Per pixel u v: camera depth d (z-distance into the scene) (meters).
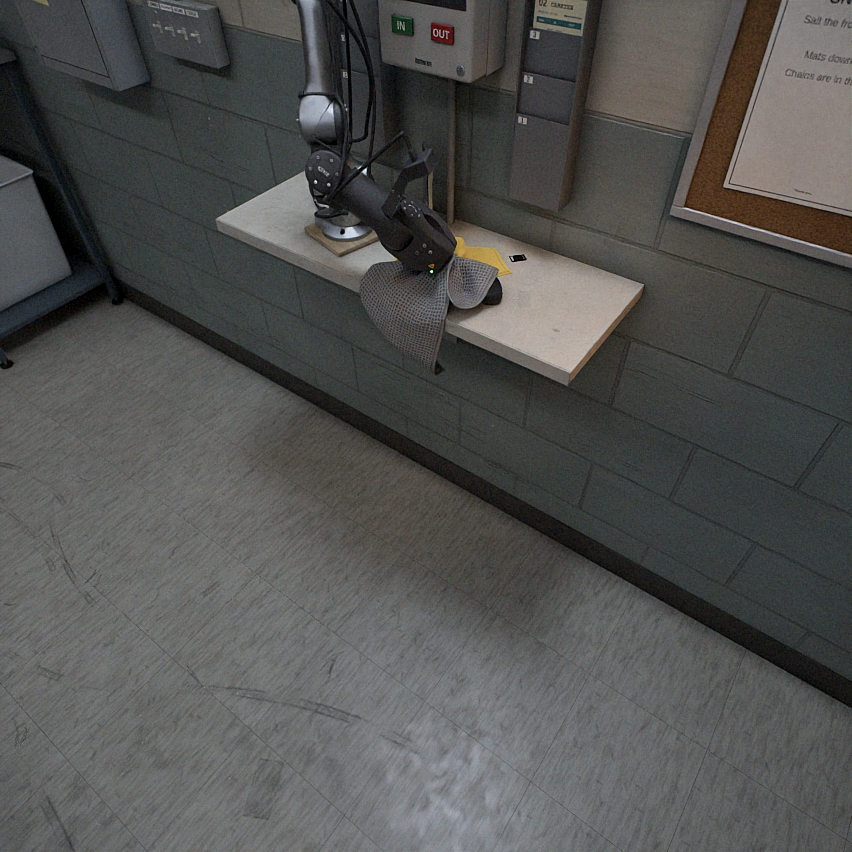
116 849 1.341
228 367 2.400
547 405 1.508
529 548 1.832
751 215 0.949
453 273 1.090
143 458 2.093
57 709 1.542
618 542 1.673
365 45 1.042
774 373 1.099
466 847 1.333
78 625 1.691
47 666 1.616
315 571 1.792
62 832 1.364
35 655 1.636
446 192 1.293
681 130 0.946
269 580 1.775
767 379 1.115
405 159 1.305
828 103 0.807
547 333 1.053
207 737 1.492
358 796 1.402
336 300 1.772
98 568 1.810
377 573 1.784
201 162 1.755
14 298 2.452
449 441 1.869
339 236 1.236
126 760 1.460
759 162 0.896
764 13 0.791
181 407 2.256
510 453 1.720
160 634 1.670
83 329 2.576
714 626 1.640
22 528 1.909
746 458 1.249
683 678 1.569
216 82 1.511
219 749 1.473
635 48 0.915
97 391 2.321
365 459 2.075
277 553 1.835
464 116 1.157
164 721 1.518
